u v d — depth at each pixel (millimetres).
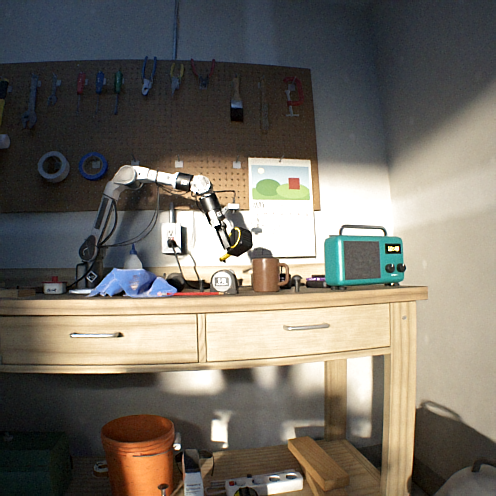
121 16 1486
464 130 1116
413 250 1454
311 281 1198
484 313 1048
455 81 1134
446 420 1196
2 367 795
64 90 1396
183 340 877
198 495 874
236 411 1436
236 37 1567
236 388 1444
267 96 1540
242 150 1501
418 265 1419
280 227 1468
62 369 821
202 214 1478
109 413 1352
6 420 1276
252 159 1474
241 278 1462
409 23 1358
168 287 950
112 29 1475
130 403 1369
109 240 1408
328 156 1590
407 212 1492
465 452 1080
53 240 1370
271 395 1465
